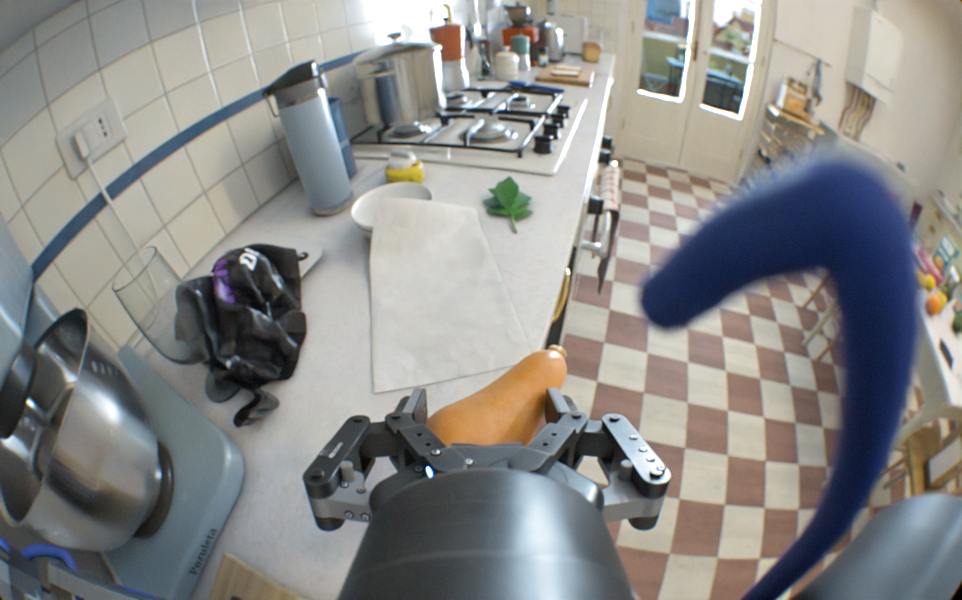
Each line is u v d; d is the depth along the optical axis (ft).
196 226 1.571
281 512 0.749
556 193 1.798
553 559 0.164
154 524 0.540
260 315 1.006
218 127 1.515
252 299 1.087
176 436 0.779
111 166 0.945
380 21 2.462
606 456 0.487
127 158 1.024
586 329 4.838
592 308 5.106
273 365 1.049
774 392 3.665
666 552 2.608
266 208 1.983
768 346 4.220
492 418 0.615
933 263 1.591
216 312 0.982
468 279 1.360
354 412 0.985
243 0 1.258
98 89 0.707
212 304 0.968
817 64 4.158
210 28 1.166
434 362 1.098
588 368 4.383
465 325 1.199
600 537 0.206
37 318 0.471
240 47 1.418
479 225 1.600
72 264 0.834
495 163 2.041
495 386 0.684
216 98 1.425
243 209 1.881
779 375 3.832
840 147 4.607
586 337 4.739
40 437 0.289
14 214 0.434
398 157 1.885
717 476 3.081
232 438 0.856
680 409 3.792
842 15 2.848
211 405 0.989
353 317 1.262
